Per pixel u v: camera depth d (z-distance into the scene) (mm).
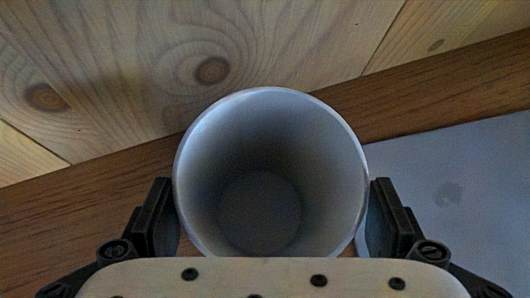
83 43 165
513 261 278
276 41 218
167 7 162
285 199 280
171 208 174
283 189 282
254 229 274
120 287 106
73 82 189
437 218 283
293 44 227
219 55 212
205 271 110
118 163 287
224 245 225
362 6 212
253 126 219
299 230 269
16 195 278
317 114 193
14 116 198
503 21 298
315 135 210
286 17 198
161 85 221
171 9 164
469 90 313
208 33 189
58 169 284
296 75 269
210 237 204
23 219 275
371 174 288
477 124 301
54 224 275
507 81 317
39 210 277
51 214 276
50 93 191
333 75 291
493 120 303
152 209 156
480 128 301
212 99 261
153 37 178
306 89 299
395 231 145
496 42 325
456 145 297
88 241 273
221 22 184
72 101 205
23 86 178
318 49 243
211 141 207
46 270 267
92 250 272
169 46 189
